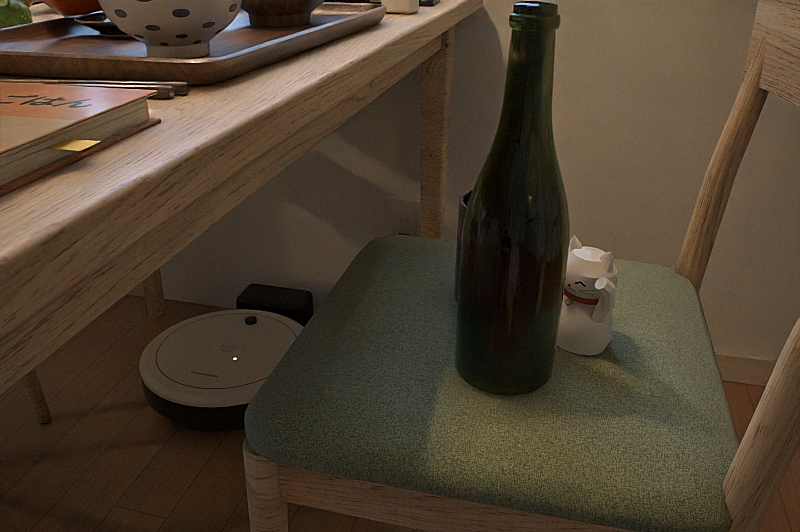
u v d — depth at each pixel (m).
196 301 1.594
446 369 0.596
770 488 0.449
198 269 1.551
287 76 0.454
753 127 0.686
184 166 0.300
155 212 0.283
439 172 1.197
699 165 1.177
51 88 0.347
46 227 0.227
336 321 0.671
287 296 1.445
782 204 1.168
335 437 0.526
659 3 1.082
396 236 0.861
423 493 0.537
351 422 0.537
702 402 0.561
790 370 0.414
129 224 0.266
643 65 1.129
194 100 0.391
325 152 1.346
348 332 0.649
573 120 1.198
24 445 1.150
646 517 0.471
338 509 0.570
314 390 0.568
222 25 0.480
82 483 1.074
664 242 1.252
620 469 0.491
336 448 0.524
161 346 1.275
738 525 0.467
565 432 0.522
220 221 1.479
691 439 0.516
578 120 1.196
